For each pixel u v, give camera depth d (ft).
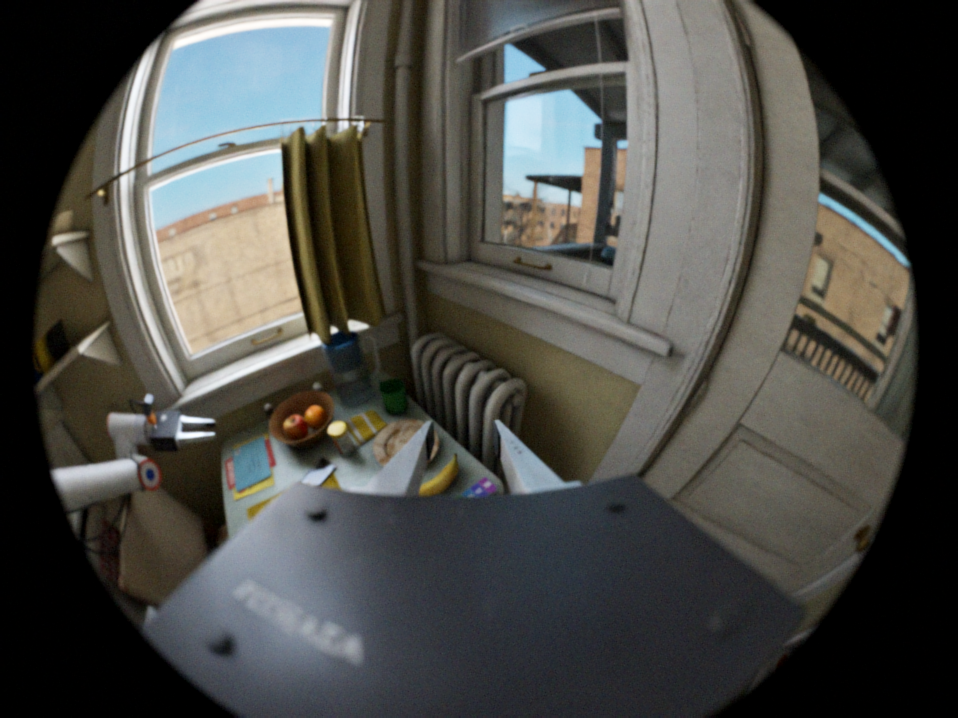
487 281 2.256
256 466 1.732
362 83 1.579
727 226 0.838
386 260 2.814
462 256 2.909
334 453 2.064
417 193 2.758
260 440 2.005
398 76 1.678
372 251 2.464
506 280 2.292
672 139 0.844
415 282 3.299
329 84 1.634
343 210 2.093
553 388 2.321
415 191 2.728
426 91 1.903
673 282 1.206
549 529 0.176
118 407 0.820
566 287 2.148
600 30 1.816
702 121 0.654
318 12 0.806
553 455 2.632
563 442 2.450
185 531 0.986
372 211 2.435
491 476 1.970
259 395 2.233
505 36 1.142
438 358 2.615
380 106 1.863
